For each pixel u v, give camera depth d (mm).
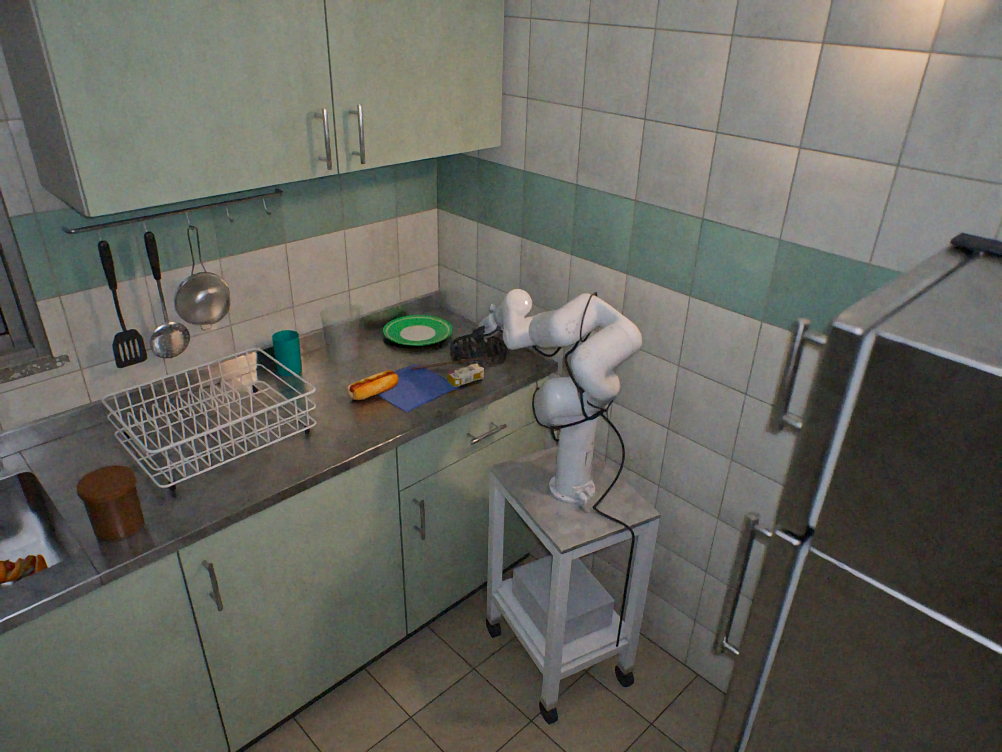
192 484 1656
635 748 2032
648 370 1998
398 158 1848
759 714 1337
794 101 1478
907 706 1104
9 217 1604
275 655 1849
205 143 1493
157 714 1647
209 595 1627
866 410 998
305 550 1787
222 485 1656
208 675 1740
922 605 1038
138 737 1633
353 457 1770
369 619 2068
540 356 2267
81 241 1695
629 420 2113
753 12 1478
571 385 1684
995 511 918
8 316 1696
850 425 1022
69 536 1564
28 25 1270
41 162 1518
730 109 1582
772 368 1718
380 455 1851
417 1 1717
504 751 2012
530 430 2288
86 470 1689
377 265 2342
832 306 1562
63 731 1488
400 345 2304
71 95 1295
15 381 1707
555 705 2058
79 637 1434
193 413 1756
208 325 2003
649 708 2146
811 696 1234
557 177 2006
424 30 1760
